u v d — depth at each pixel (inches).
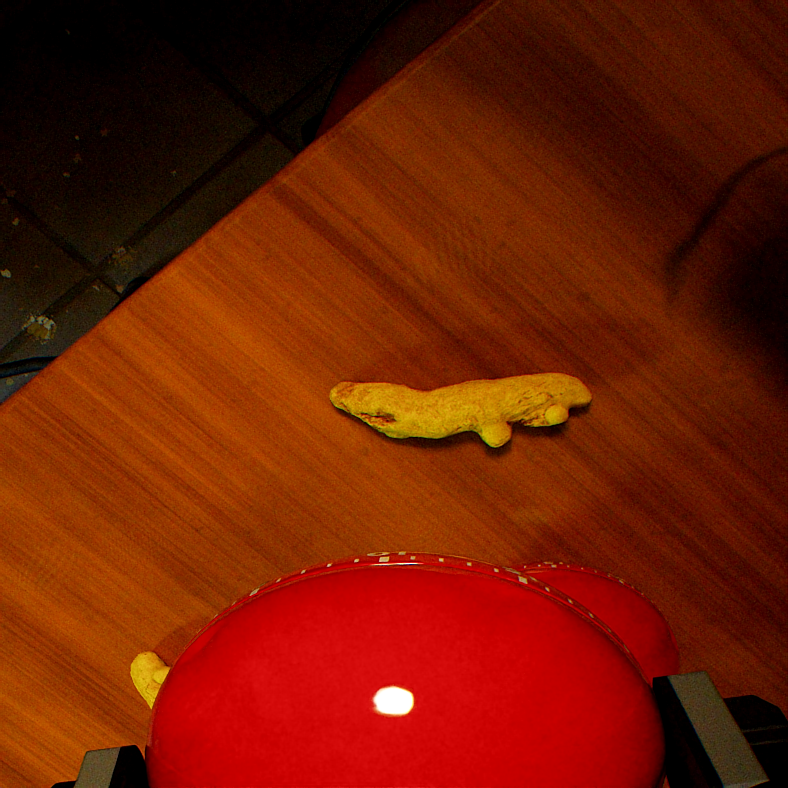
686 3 14.03
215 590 17.93
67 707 19.10
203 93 48.13
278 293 15.98
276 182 15.41
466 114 14.80
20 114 49.24
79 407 16.96
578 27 14.26
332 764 7.42
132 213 50.43
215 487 17.24
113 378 16.73
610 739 7.55
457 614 7.52
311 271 15.81
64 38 47.83
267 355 16.35
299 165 15.29
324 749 7.43
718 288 15.33
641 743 7.71
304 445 16.83
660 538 16.82
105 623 18.38
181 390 16.69
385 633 7.46
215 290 16.05
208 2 46.71
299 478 17.04
